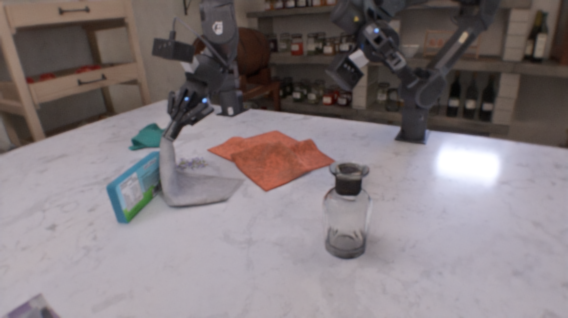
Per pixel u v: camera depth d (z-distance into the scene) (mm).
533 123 2064
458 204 502
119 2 1255
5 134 1296
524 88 2016
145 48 1874
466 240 420
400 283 362
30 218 534
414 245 421
